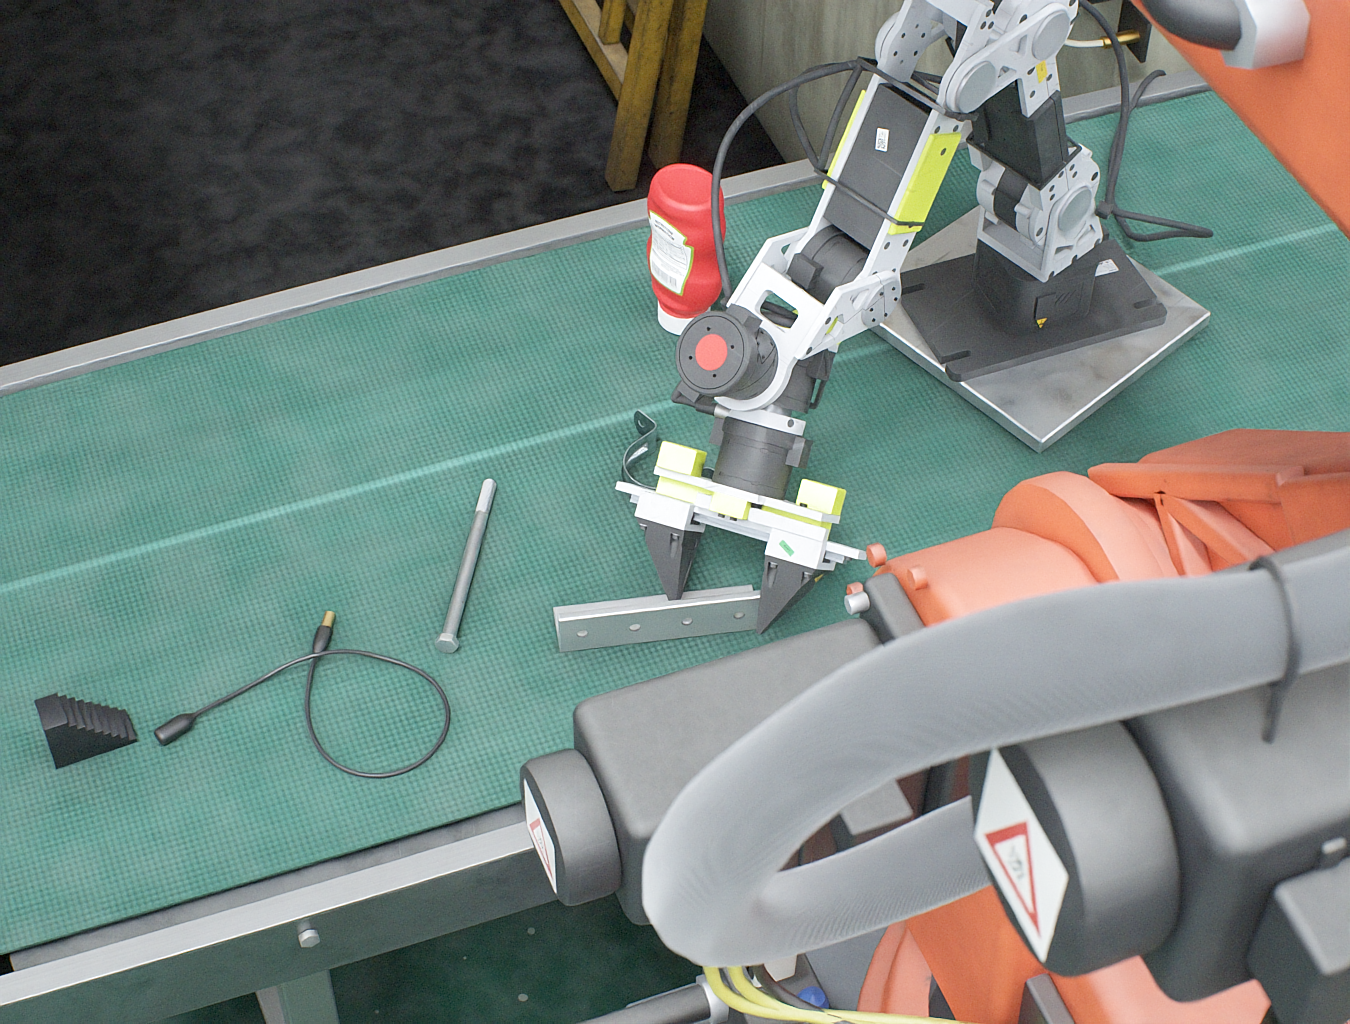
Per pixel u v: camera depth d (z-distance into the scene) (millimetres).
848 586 1528
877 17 3011
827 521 1849
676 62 3333
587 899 1399
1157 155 2275
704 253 2020
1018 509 1505
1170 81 2354
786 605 1861
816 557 1835
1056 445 2033
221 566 1937
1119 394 2073
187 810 1787
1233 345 2113
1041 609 686
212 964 1738
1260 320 2134
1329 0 906
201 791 1798
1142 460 1483
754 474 1851
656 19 3229
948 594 1408
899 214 1791
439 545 1955
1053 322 2080
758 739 737
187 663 1875
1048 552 1430
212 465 2007
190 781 1804
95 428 2032
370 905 1756
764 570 1857
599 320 2120
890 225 1798
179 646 1885
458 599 1903
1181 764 710
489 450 2021
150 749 1822
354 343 2099
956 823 1053
